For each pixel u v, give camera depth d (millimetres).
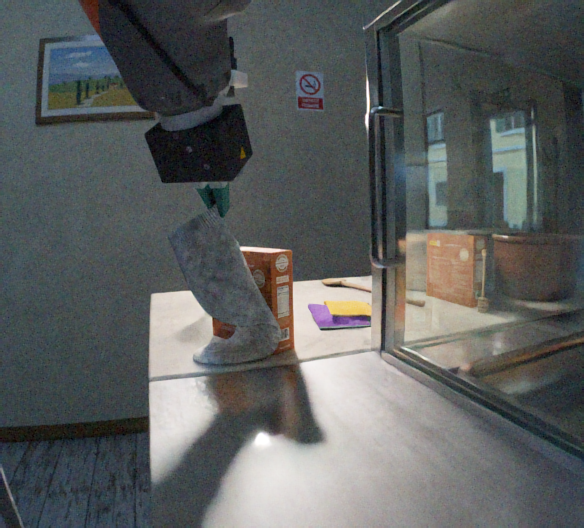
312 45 1950
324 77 1993
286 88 1940
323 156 2047
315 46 1956
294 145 1992
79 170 1688
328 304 672
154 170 1797
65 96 1602
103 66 1636
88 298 1772
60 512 1264
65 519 1230
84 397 1814
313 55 1959
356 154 2104
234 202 1936
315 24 1939
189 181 402
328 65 1991
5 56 1489
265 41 1873
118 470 1583
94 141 1692
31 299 1684
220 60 325
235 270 451
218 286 444
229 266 449
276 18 1872
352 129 2079
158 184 1812
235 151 387
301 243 2069
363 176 2132
